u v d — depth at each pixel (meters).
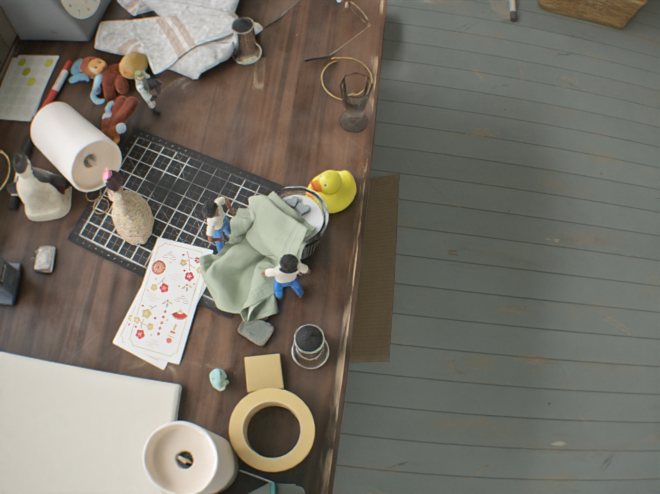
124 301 0.906
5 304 0.893
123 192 0.861
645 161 1.832
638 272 1.697
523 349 1.622
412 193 1.786
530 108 1.895
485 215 1.762
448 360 1.615
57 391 0.838
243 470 0.787
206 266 0.907
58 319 0.895
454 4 2.053
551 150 1.840
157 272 0.915
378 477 1.509
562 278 1.693
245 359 0.864
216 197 0.962
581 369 1.598
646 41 2.022
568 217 1.760
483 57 1.967
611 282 1.687
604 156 1.836
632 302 1.664
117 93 1.040
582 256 1.716
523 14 2.044
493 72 1.944
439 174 1.808
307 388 0.861
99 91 1.031
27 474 0.792
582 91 1.925
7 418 0.821
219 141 1.001
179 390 0.846
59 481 0.791
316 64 1.055
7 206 0.964
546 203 1.776
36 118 0.929
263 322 0.885
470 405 1.572
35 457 0.802
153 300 0.901
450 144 1.844
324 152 0.992
